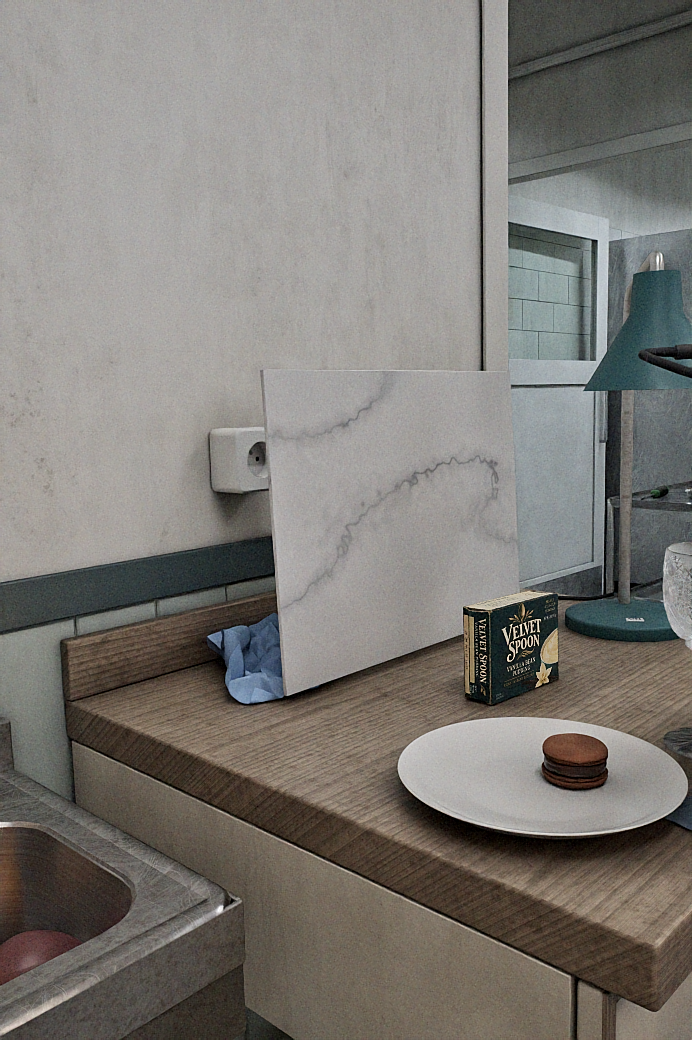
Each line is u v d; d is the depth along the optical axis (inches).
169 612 37.43
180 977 22.12
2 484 31.86
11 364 31.76
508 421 42.28
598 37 136.25
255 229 39.46
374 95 44.36
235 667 33.93
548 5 141.23
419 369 48.59
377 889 23.36
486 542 41.18
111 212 34.21
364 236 44.61
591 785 24.43
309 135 41.38
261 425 40.58
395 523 36.40
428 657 38.26
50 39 31.91
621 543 43.12
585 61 138.12
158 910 22.99
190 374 37.48
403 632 36.94
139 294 35.39
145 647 35.93
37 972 20.60
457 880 21.41
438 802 23.42
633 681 34.37
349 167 43.46
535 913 19.93
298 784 25.95
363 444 34.88
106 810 32.79
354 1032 24.66
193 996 22.58
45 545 33.25
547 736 27.87
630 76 133.56
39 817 28.38
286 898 26.05
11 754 32.14
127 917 22.73
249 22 38.35
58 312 32.93
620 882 20.31
